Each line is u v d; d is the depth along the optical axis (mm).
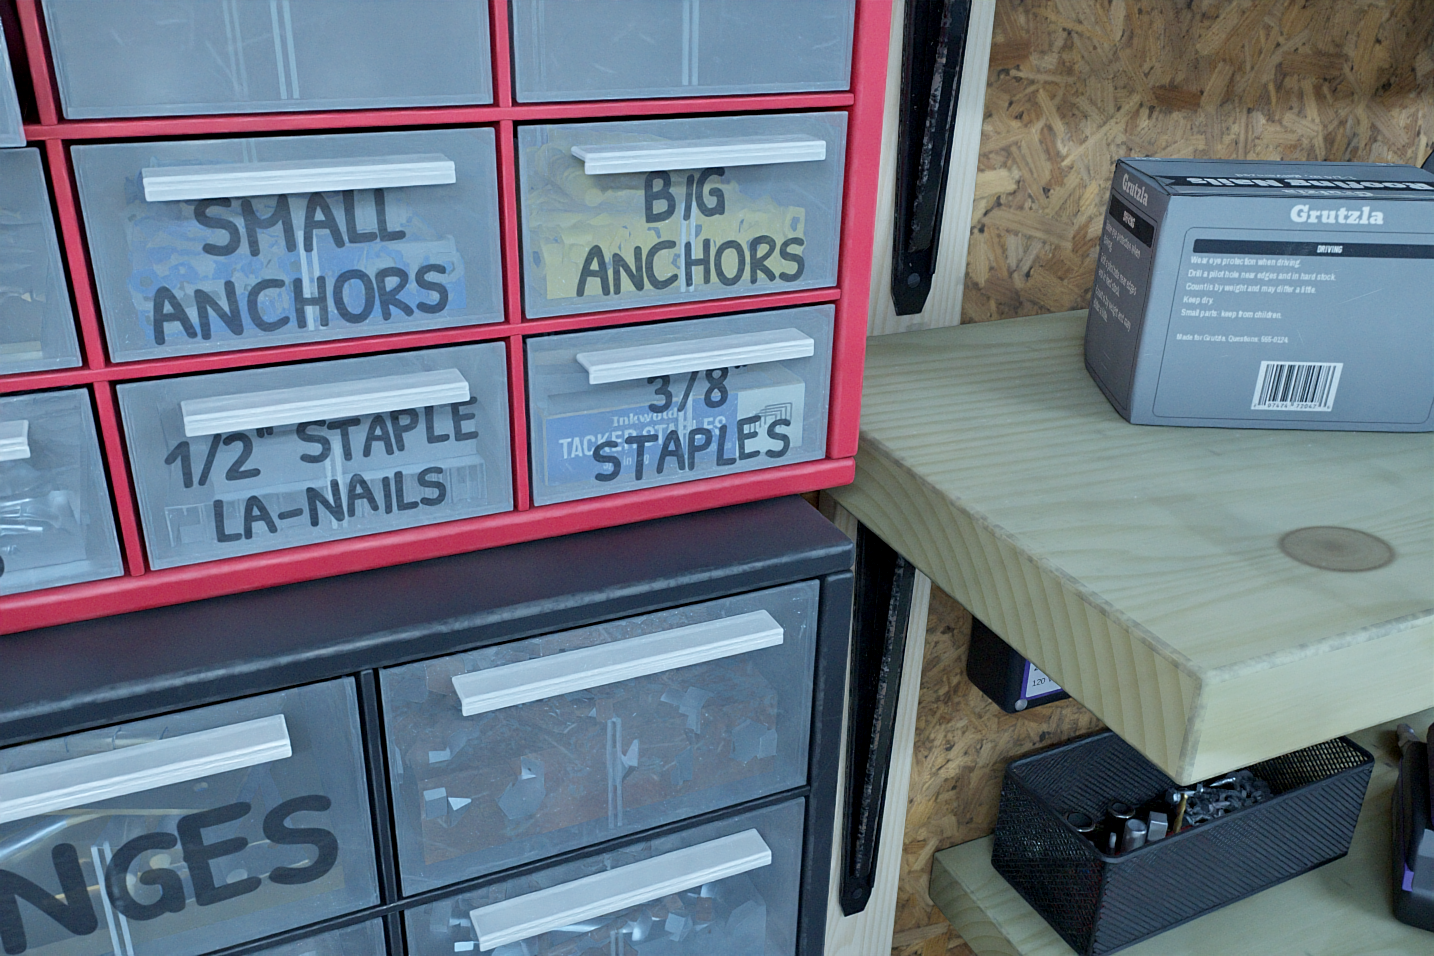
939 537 445
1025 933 734
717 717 419
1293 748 366
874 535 644
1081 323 619
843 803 717
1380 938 738
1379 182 487
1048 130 615
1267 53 653
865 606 661
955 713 754
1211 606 370
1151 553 399
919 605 680
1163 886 718
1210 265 468
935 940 834
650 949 452
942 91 543
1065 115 616
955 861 788
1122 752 806
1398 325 477
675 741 418
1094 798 813
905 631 657
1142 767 823
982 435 485
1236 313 476
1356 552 404
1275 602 373
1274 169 507
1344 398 490
